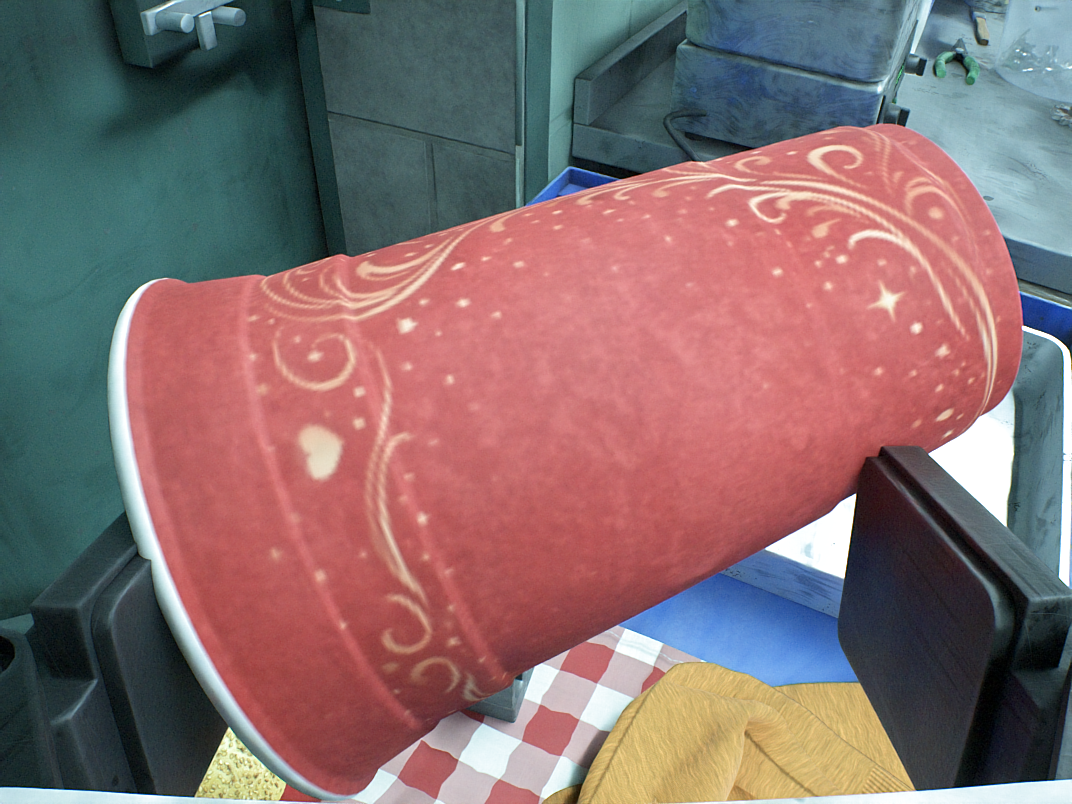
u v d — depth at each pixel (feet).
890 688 0.313
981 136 2.897
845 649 0.366
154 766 0.256
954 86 3.278
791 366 0.313
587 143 2.838
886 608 0.320
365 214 3.043
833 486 0.345
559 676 1.275
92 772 0.229
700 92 2.572
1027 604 0.229
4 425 2.224
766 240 0.322
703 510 0.321
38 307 2.196
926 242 0.326
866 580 0.342
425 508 0.293
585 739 1.197
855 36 2.249
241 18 2.065
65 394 2.391
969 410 0.355
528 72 2.388
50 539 2.483
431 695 0.323
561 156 2.851
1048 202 2.531
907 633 0.299
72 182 2.197
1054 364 1.721
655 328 0.309
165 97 2.395
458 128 2.615
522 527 0.301
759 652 1.315
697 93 2.579
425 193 2.847
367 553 0.288
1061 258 2.310
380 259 0.347
